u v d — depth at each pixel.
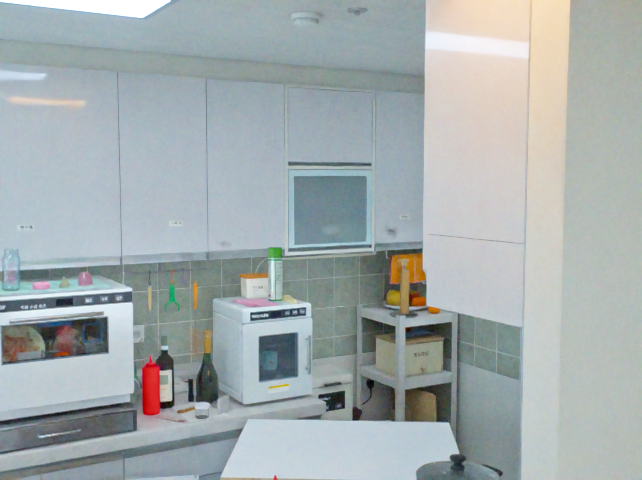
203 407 3.092
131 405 2.982
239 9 2.422
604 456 1.568
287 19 2.571
